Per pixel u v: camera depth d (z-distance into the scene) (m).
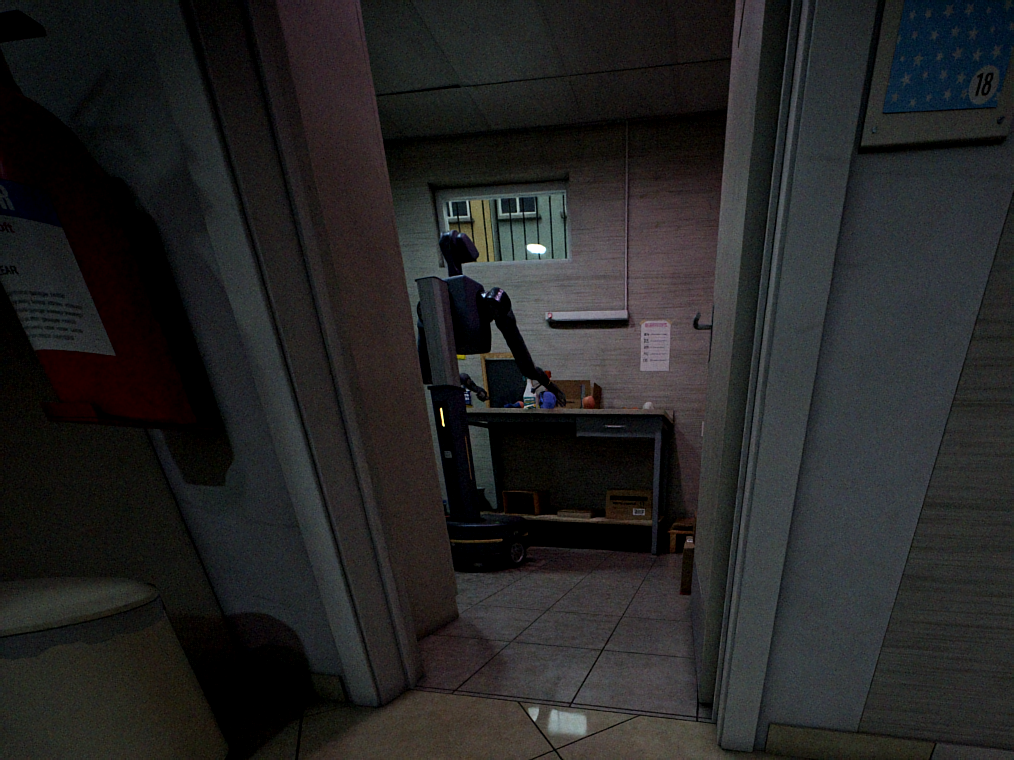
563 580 2.104
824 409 0.609
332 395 0.785
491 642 1.352
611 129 2.394
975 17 0.440
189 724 0.690
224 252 0.641
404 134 2.513
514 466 3.253
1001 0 0.432
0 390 0.630
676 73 2.072
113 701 0.594
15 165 0.519
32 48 0.587
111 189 0.601
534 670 1.177
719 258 1.170
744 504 0.719
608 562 2.528
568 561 2.524
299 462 0.760
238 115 0.600
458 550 2.174
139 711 0.622
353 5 0.943
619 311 2.697
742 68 0.818
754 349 0.660
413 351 1.217
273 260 0.663
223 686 0.964
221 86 0.578
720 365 0.942
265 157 0.639
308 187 0.707
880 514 0.653
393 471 1.179
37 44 0.584
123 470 0.770
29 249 0.544
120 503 0.770
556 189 2.594
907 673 0.750
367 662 0.932
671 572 2.330
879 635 0.731
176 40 0.549
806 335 0.567
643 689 1.093
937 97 0.466
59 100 0.607
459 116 2.370
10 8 0.573
